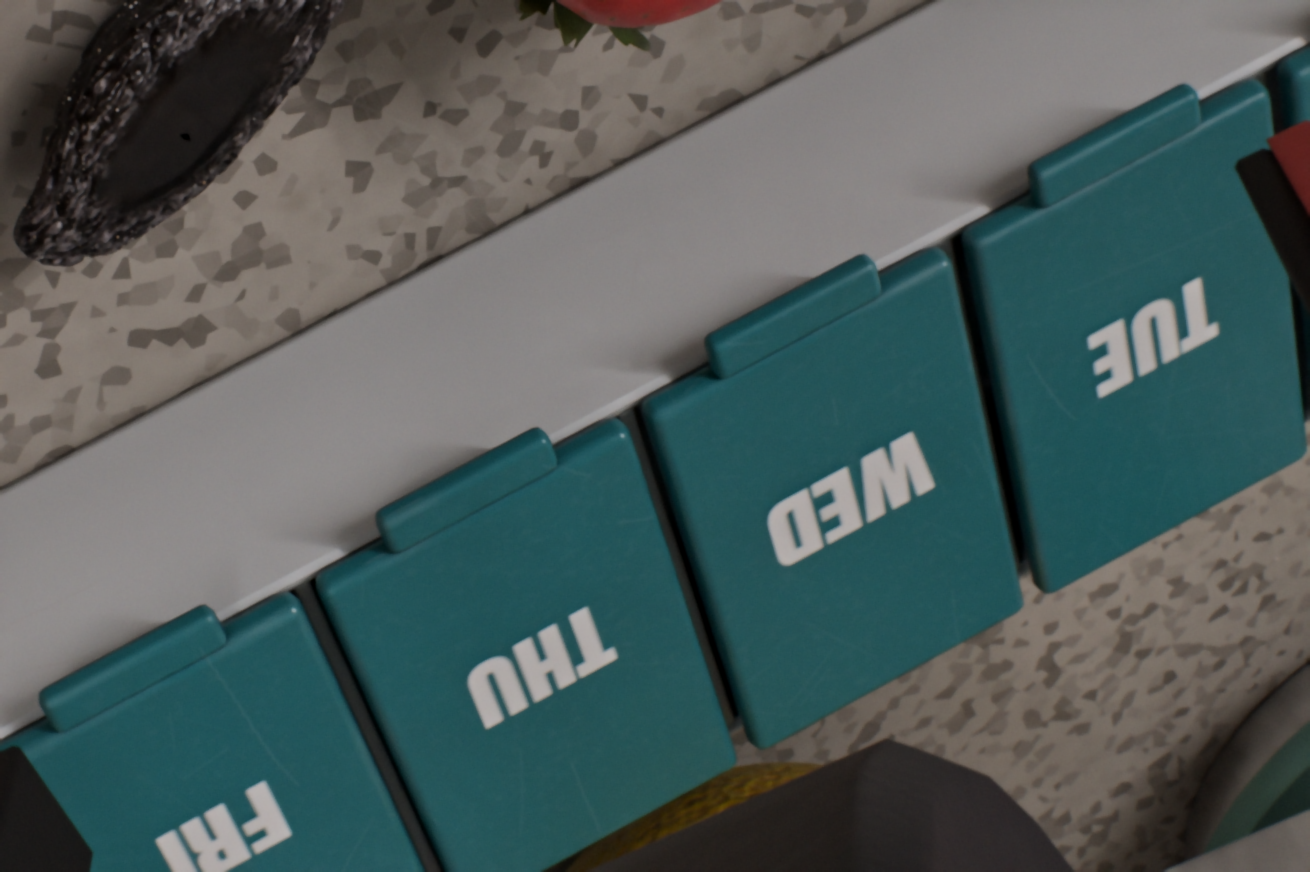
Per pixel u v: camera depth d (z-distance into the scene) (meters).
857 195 0.295
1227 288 0.304
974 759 0.389
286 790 0.294
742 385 0.286
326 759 0.294
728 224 0.297
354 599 0.283
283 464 0.292
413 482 0.287
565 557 0.290
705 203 0.299
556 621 0.295
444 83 0.292
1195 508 0.323
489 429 0.288
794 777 0.343
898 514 0.305
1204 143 0.291
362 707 0.298
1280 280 0.307
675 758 0.314
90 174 0.270
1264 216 0.169
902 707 0.377
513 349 0.294
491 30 0.291
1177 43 0.297
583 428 0.287
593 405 0.287
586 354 0.291
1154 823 0.413
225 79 0.268
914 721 0.379
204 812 0.292
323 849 0.301
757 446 0.291
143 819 0.289
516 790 0.308
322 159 0.292
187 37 0.265
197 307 0.297
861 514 0.303
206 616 0.277
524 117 0.298
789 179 0.298
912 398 0.296
